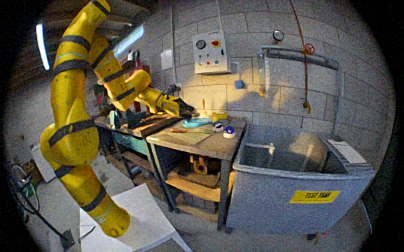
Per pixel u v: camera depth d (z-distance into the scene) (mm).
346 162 229
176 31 868
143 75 462
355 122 351
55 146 101
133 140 770
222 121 815
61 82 98
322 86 499
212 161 823
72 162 129
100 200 211
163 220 330
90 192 188
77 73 132
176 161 1056
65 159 117
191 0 644
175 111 564
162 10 801
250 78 783
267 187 393
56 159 109
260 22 543
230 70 802
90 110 2209
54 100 93
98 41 196
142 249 212
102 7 100
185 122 809
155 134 676
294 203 348
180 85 1076
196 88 1026
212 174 804
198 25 762
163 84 1179
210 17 686
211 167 834
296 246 367
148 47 1081
